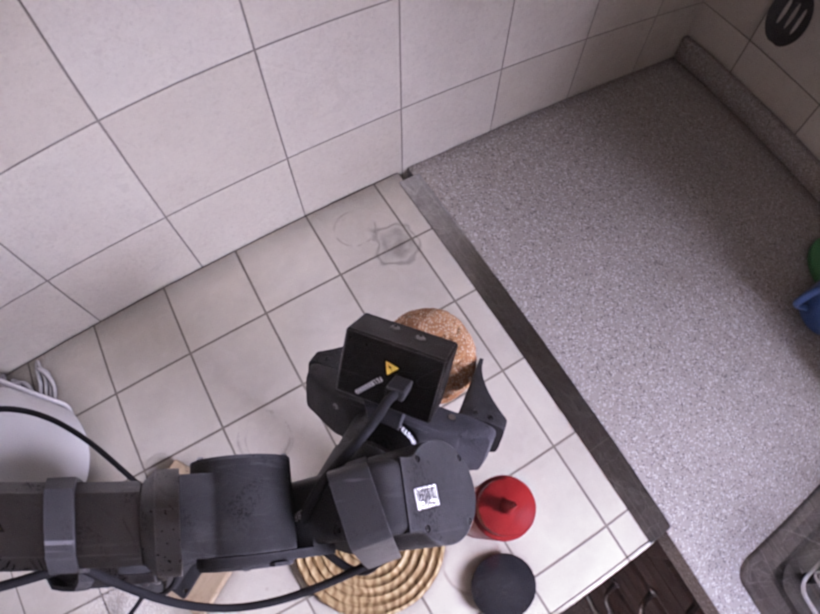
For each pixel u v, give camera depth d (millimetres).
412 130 675
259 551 232
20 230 454
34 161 406
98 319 637
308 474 569
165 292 657
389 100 603
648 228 704
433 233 695
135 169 483
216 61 435
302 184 649
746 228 709
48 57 340
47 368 612
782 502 553
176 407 596
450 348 312
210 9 388
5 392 478
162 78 418
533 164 745
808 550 532
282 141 567
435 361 297
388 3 479
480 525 399
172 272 648
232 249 680
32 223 457
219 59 435
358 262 676
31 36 319
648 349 632
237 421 591
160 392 603
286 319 643
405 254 681
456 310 650
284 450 579
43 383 604
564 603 516
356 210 708
